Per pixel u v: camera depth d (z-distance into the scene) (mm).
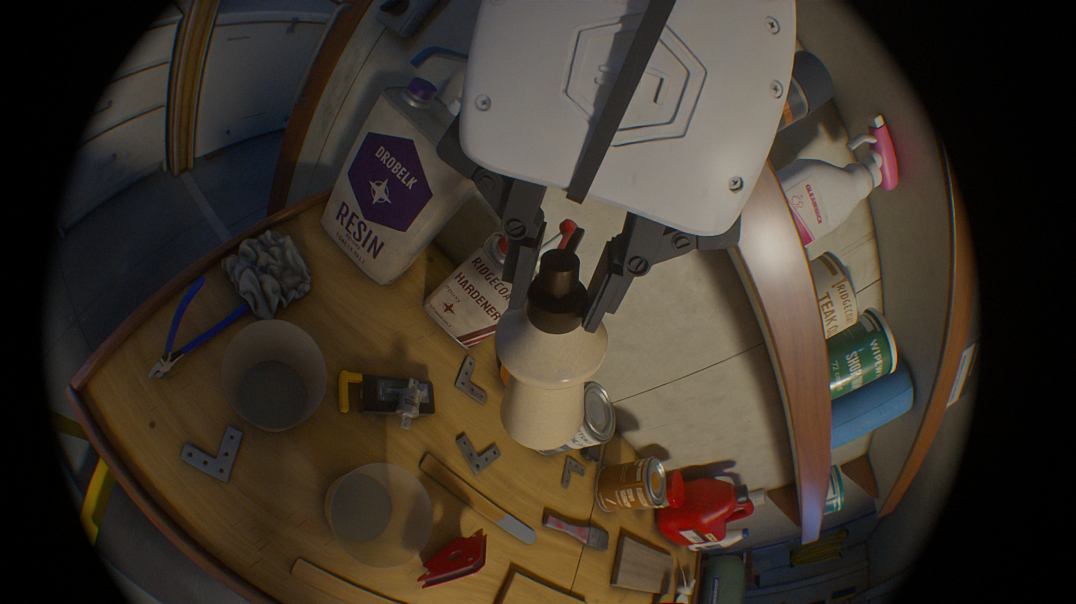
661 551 660
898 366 233
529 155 85
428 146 283
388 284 456
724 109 56
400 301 460
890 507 282
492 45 62
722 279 419
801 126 226
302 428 288
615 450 693
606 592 469
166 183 733
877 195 188
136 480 117
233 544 171
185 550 121
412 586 279
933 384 136
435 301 469
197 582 300
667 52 51
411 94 278
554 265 136
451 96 382
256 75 797
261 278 282
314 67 413
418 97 282
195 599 264
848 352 264
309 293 357
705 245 109
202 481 178
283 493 240
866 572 585
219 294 262
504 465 463
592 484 585
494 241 399
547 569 416
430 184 312
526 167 88
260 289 280
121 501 232
